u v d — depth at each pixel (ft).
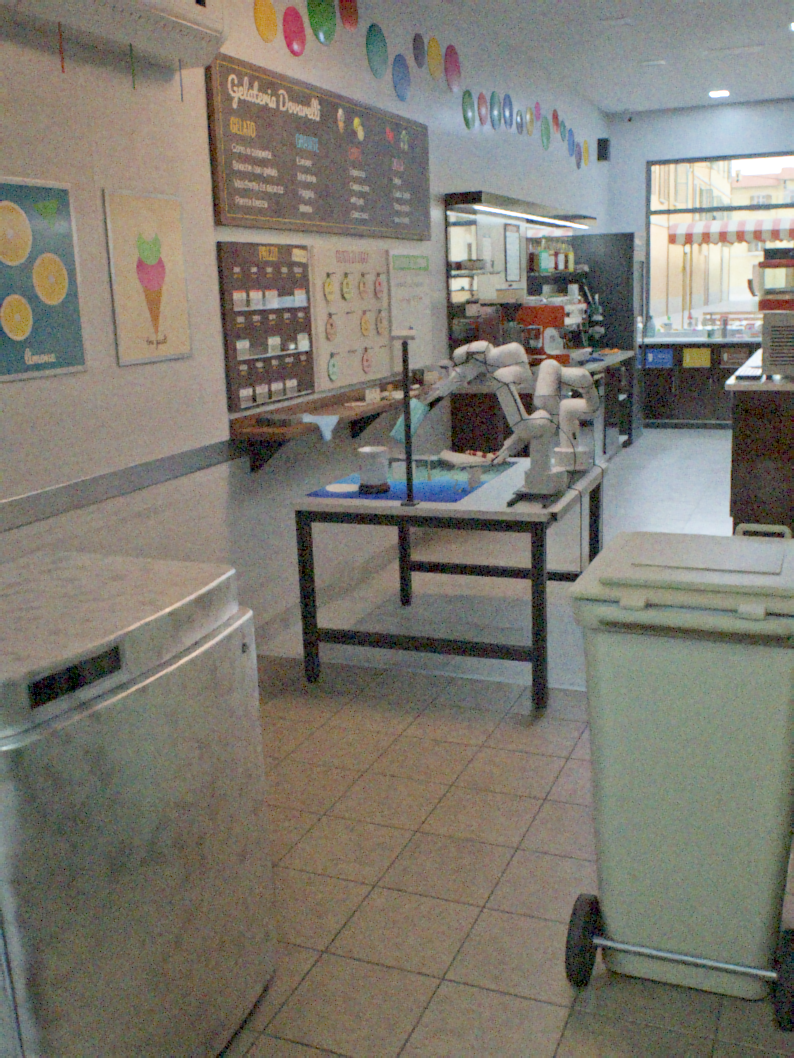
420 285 19.882
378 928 8.291
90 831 5.523
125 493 11.985
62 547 11.033
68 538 11.114
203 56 12.026
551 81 28.166
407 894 8.750
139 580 6.832
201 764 6.400
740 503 20.282
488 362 12.852
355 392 17.456
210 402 13.526
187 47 11.668
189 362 13.032
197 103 12.848
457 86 21.331
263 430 13.904
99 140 11.190
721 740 6.711
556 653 14.356
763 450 19.889
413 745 11.635
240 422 14.112
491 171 23.745
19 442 10.352
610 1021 7.112
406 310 19.310
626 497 24.510
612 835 7.211
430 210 20.061
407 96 18.933
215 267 13.450
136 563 7.275
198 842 6.409
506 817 9.968
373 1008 7.348
